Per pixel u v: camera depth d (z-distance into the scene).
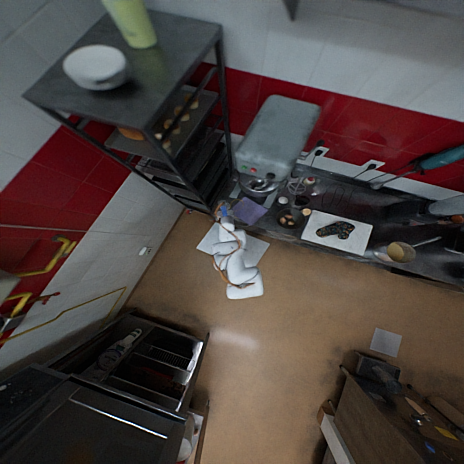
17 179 0.561
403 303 1.811
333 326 1.760
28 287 0.767
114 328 1.587
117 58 0.421
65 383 0.842
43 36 0.470
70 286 0.988
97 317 1.416
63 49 0.515
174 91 0.459
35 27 0.451
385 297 1.824
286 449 1.533
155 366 1.229
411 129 0.684
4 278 0.543
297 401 1.614
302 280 1.864
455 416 1.429
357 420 1.288
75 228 0.839
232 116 0.911
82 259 0.973
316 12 0.446
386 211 1.158
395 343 1.725
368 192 1.190
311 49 0.526
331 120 0.753
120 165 0.901
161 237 1.805
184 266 1.897
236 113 0.881
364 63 0.521
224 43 0.581
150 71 0.460
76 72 0.412
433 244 1.107
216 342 1.726
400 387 1.401
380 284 1.855
